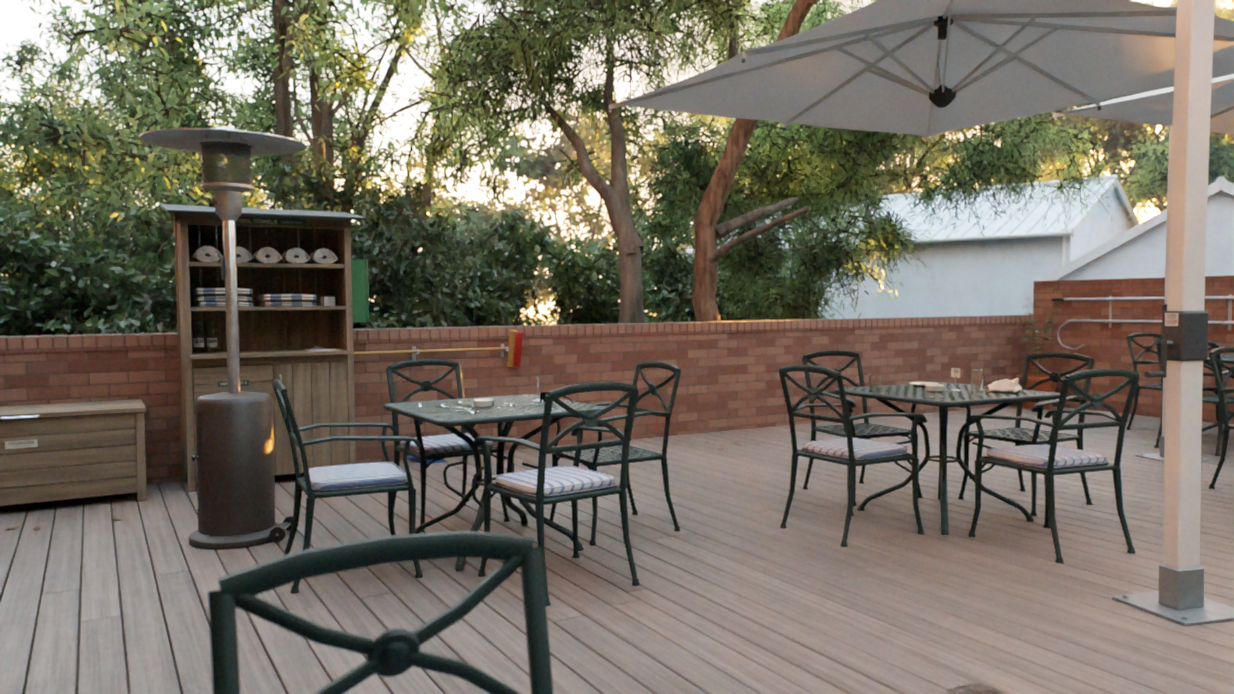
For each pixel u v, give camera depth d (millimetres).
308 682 3140
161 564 4592
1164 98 6157
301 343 7093
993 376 10864
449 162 11714
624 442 4139
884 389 5553
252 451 4928
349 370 6786
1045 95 5893
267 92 14578
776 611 3803
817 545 4811
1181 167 3733
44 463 5814
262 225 6464
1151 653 3367
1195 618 3689
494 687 1383
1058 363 10882
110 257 11538
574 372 8239
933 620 3689
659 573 4335
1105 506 5693
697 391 8881
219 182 4868
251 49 13950
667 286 16467
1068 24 4991
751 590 4073
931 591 4053
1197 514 3805
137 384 6593
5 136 16435
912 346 10223
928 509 5622
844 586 4123
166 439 6695
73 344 6394
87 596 4112
